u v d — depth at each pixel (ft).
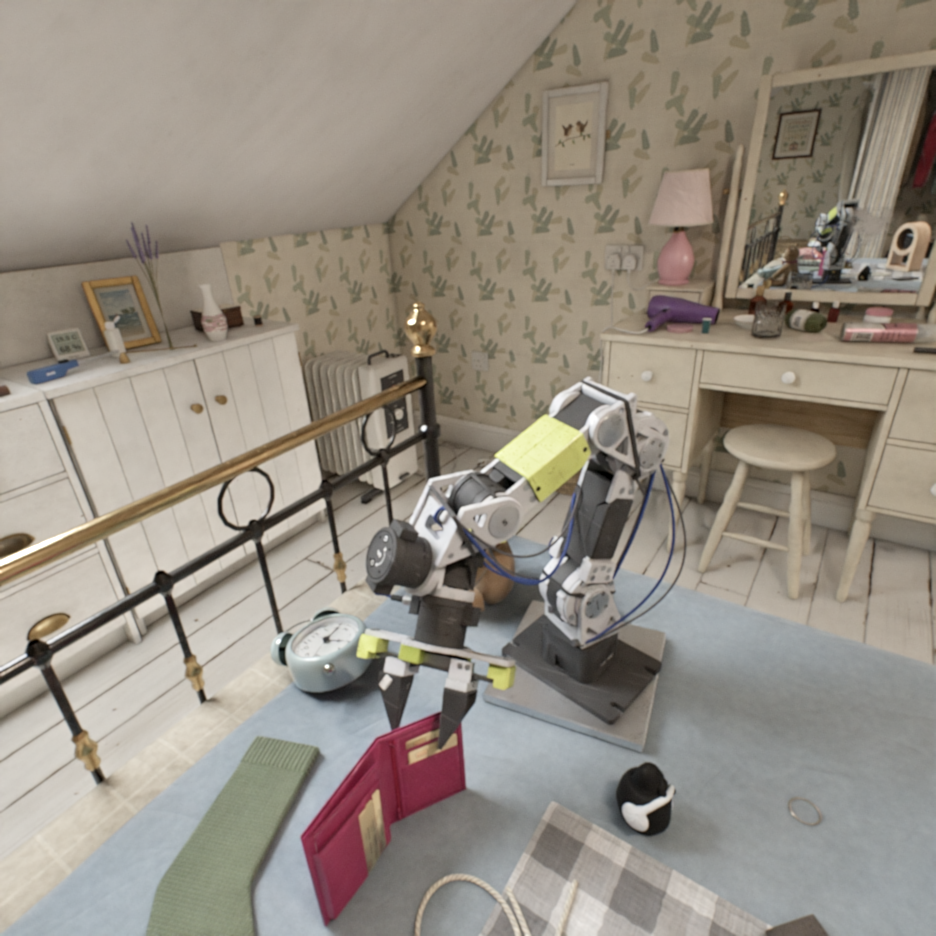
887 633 5.509
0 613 4.815
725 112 6.096
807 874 1.887
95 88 4.092
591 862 1.936
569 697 2.457
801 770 2.197
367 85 5.683
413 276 9.086
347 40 4.993
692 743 2.312
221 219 6.380
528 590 3.197
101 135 4.479
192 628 6.033
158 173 5.187
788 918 1.784
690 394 5.854
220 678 5.394
